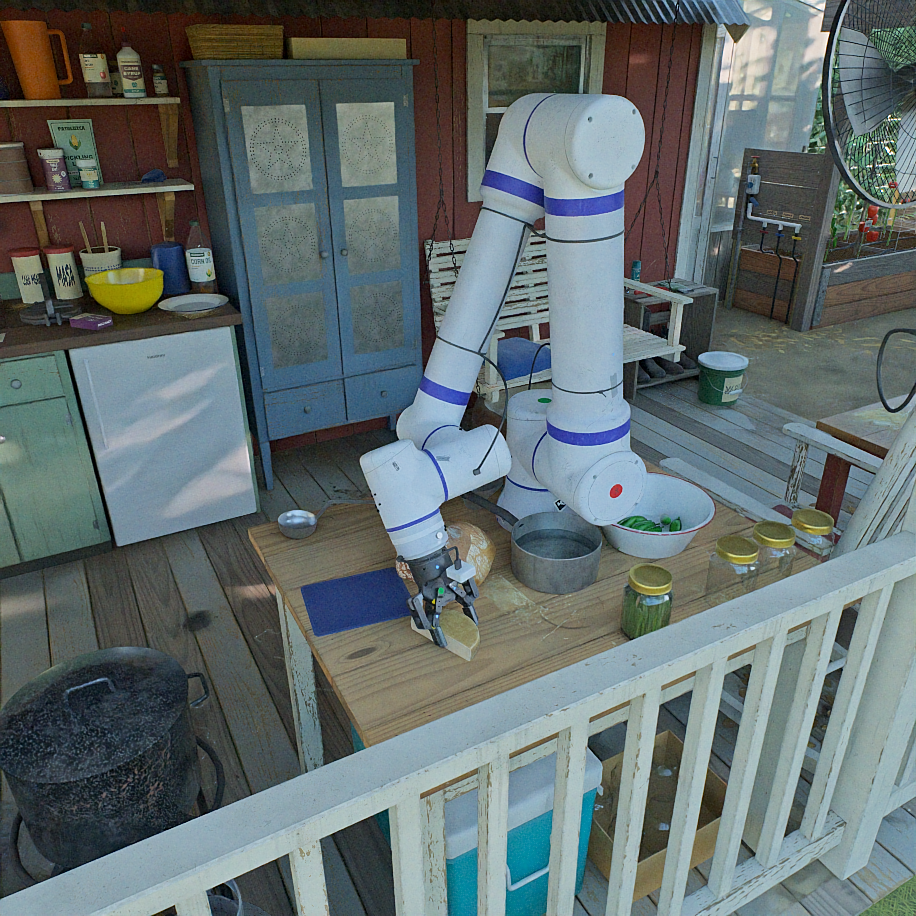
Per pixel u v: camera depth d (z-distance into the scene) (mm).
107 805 1385
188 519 3076
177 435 2920
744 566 1564
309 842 895
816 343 5223
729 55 5327
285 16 3097
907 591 1449
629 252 4389
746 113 5713
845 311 5587
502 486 1874
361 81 2942
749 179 5531
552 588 1480
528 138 1246
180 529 3076
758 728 1352
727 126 5677
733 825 1456
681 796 1350
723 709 2223
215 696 2314
